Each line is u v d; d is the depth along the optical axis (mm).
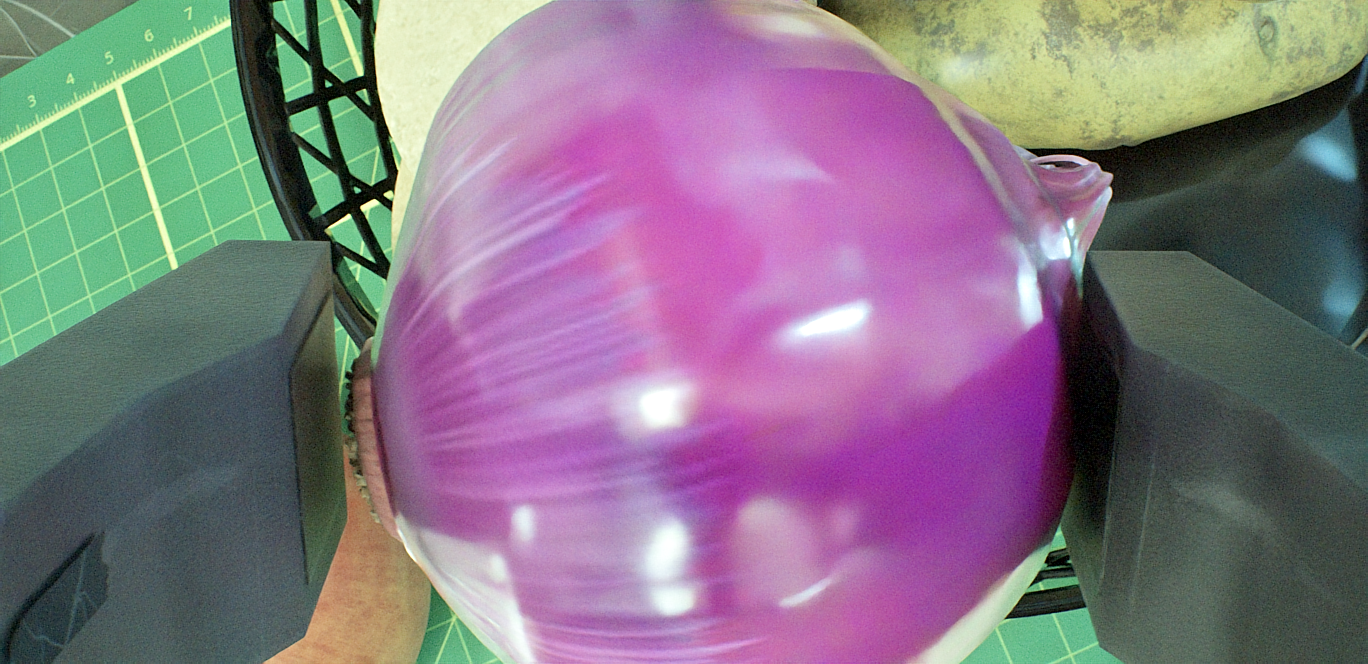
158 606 133
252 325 140
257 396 138
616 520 131
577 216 132
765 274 131
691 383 129
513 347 133
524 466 133
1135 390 139
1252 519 130
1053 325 145
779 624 134
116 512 126
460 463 137
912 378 133
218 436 136
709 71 137
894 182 137
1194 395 133
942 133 144
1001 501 140
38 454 120
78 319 384
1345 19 309
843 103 139
